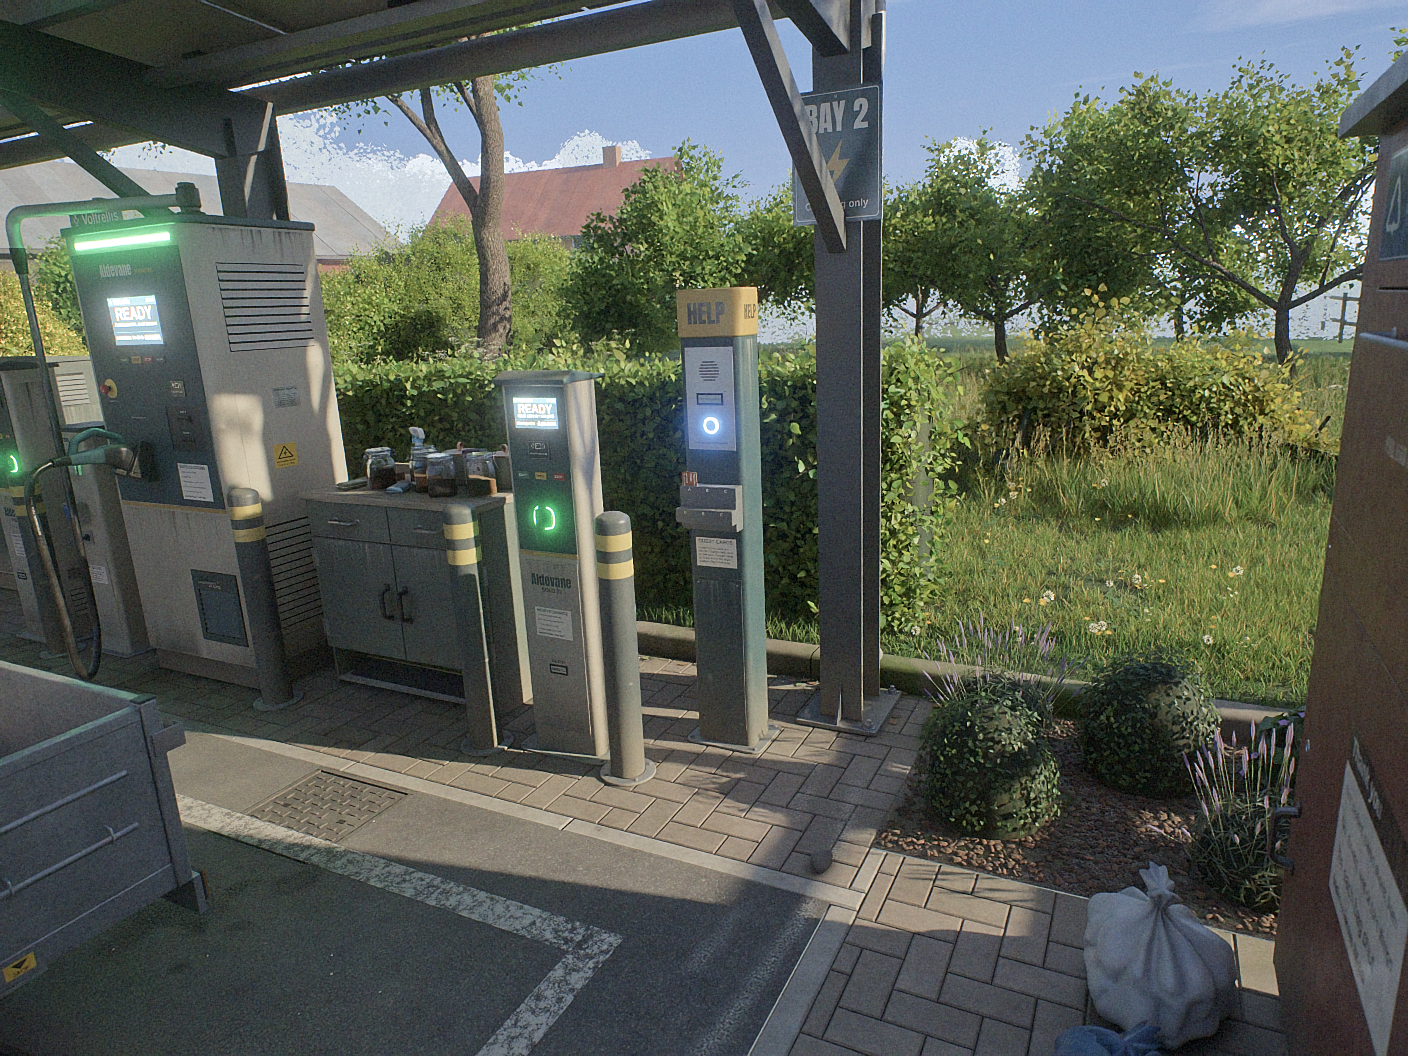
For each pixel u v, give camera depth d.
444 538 3.329
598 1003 2.000
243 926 2.307
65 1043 1.951
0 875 1.607
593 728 3.074
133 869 1.823
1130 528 5.216
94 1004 2.061
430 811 2.808
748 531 2.943
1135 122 11.759
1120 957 1.844
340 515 3.552
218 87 3.899
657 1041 1.889
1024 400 6.787
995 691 3.023
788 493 3.936
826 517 3.118
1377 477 1.367
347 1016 1.993
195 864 2.583
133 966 2.179
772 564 4.068
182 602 3.874
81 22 3.529
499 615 3.387
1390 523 1.275
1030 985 2.000
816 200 2.683
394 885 2.446
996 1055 1.819
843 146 2.786
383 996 2.048
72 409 5.057
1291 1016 1.708
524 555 3.027
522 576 3.054
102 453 3.549
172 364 3.514
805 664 3.684
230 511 3.433
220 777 3.076
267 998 2.057
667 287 13.879
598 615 3.020
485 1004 2.011
